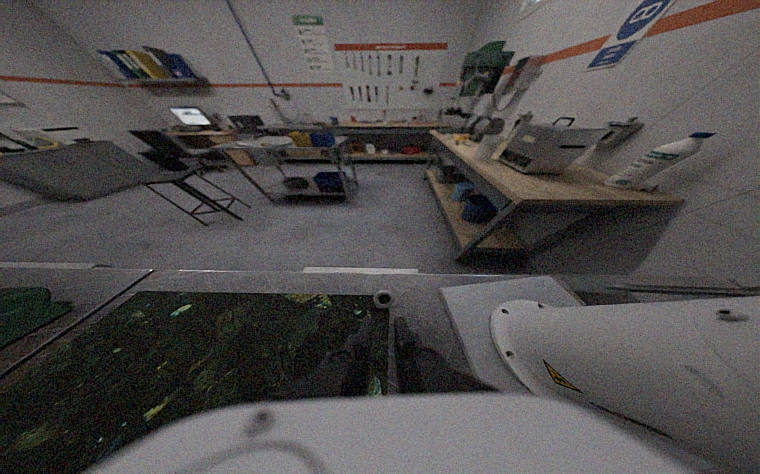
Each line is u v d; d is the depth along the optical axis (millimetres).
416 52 2146
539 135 646
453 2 1810
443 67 2281
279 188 1968
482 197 1302
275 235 1515
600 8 774
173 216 1774
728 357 61
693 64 530
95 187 2085
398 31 2001
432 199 2077
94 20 1969
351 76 2373
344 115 2850
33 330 194
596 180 671
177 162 2903
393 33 2016
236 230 1576
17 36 1801
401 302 220
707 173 503
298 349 177
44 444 128
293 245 1408
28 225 1647
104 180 2149
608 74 740
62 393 150
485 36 1758
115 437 130
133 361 169
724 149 478
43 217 1763
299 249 1369
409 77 2371
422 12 1873
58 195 1959
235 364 166
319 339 184
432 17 1903
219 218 1741
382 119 2897
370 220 1706
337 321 199
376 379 157
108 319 201
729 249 468
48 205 1971
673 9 570
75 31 2049
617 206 640
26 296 221
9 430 133
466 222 1336
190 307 213
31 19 1868
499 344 164
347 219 1722
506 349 161
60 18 1960
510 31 1377
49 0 1848
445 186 1915
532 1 1222
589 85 811
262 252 1342
